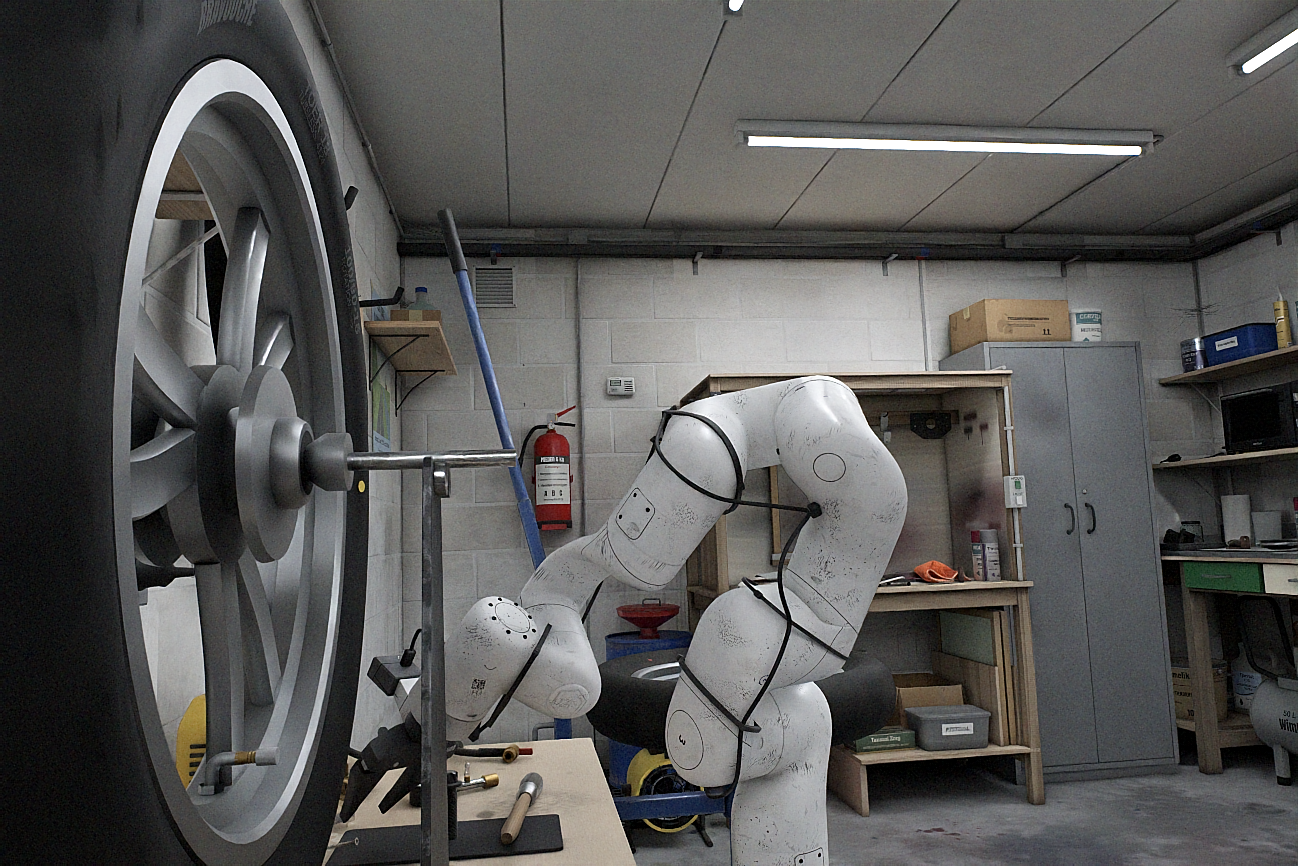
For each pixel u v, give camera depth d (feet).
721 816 11.119
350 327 2.708
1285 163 11.913
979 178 12.057
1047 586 12.328
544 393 13.095
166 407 1.624
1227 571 11.674
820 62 8.916
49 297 0.986
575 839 3.244
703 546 12.414
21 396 0.952
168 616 4.231
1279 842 9.577
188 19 1.346
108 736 1.047
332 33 8.112
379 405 10.757
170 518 1.738
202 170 2.142
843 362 13.763
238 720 1.972
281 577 2.501
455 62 8.676
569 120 9.965
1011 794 11.600
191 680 4.508
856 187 12.222
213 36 1.554
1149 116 10.374
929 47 8.708
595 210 12.738
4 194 0.985
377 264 10.863
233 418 1.854
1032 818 10.633
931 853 9.614
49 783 1.003
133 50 1.161
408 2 7.688
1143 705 12.324
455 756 4.564
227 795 1.853
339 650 2.548
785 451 2.620
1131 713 12.288
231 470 1.810
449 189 11.794
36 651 0.962
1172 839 9.778
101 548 1.030
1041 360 12.687
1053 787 11.840
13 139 0.999
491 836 3.269
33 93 1.027
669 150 10.835
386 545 11.138
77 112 1.061
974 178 12.051
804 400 2.715
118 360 1.181
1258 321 13.525
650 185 11.898
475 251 12.860
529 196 12.132
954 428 12.958
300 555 2.534
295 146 2.167
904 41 8.584
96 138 1.076
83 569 1.000
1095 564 12.458
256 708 2.216
